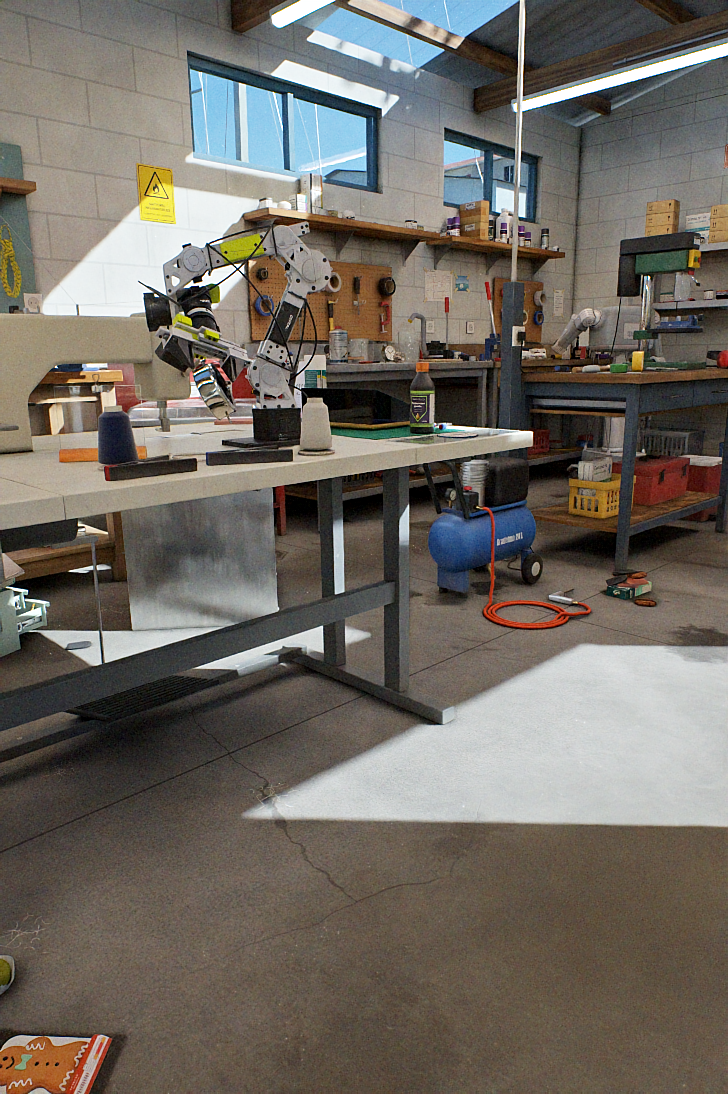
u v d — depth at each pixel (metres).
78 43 3.429
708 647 2.492
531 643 2.547
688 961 1.206
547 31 4.920
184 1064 1.040
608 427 5.493
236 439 1.640
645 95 5.829
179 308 1.567
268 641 1.753
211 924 1.300
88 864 1.458
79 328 1.593
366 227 4.507
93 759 1.843
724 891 1.362
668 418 6.170
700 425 5.996
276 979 1.183
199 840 1.528
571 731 1.950
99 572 3.464
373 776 1.754
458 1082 1.010
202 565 2.682
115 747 1.899
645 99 5.835
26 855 1.487
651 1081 1.006
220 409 1.397
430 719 2.019
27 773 1.783
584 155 6.266
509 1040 1.071
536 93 4.950
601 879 1.399
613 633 2.628
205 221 4.023
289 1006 1.133
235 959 1.223
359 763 1.811
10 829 1.570
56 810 1.635
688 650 2.469
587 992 1.150
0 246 3.320
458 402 5.735
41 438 1.835
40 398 2.964
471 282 5.605
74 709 1.883
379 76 4.674
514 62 5.136
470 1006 1.129
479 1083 1.008
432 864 1.447
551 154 6.018
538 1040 1.070
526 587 3.159
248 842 1.520
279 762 1.820
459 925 1.291
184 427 2.074
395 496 1.967
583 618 2.781
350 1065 1.036
